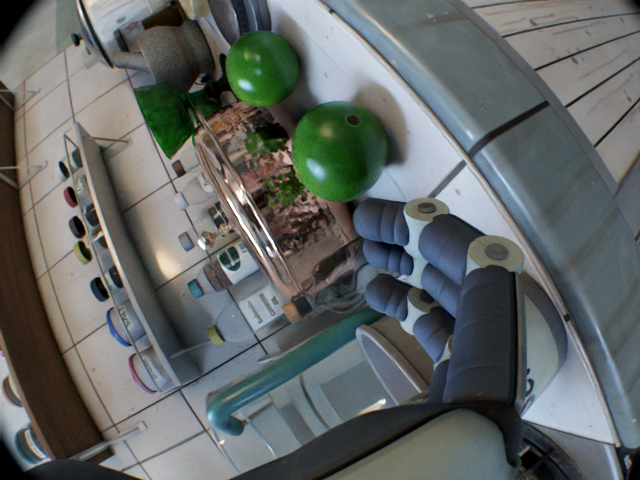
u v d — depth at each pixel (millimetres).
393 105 170
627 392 105
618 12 247
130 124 728
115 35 494
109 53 541
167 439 562
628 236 125
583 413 140
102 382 573
